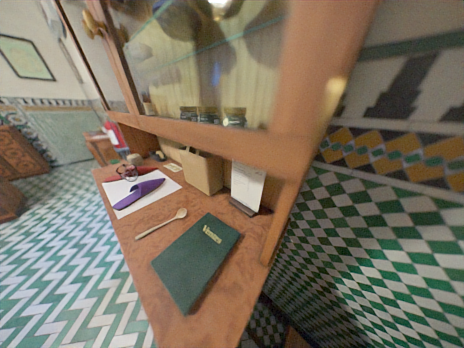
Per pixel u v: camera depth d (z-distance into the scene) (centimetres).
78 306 81.5
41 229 130.9
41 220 141.0
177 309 23.4
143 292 25.5
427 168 21.0
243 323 22.1
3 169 197.9
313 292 52.5
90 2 27.9
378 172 25.0
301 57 9.3
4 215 134.8
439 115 18.4
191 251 31.4
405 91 19.4
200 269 28.0
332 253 39.1
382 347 41.4
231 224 40.8
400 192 24.2
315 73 9.2
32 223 137.2
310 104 10.1
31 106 216.9
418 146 20.7
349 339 50.0
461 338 27.2
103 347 67.8
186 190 56.9
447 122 18.2
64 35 162.1
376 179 25.6
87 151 287.9
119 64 31.5
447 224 22.0
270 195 44.2
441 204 21.6
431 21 16.2
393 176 23.9
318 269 45.5
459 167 19.1
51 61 217.1
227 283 27.1
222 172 54.6
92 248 114.6
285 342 45.0
